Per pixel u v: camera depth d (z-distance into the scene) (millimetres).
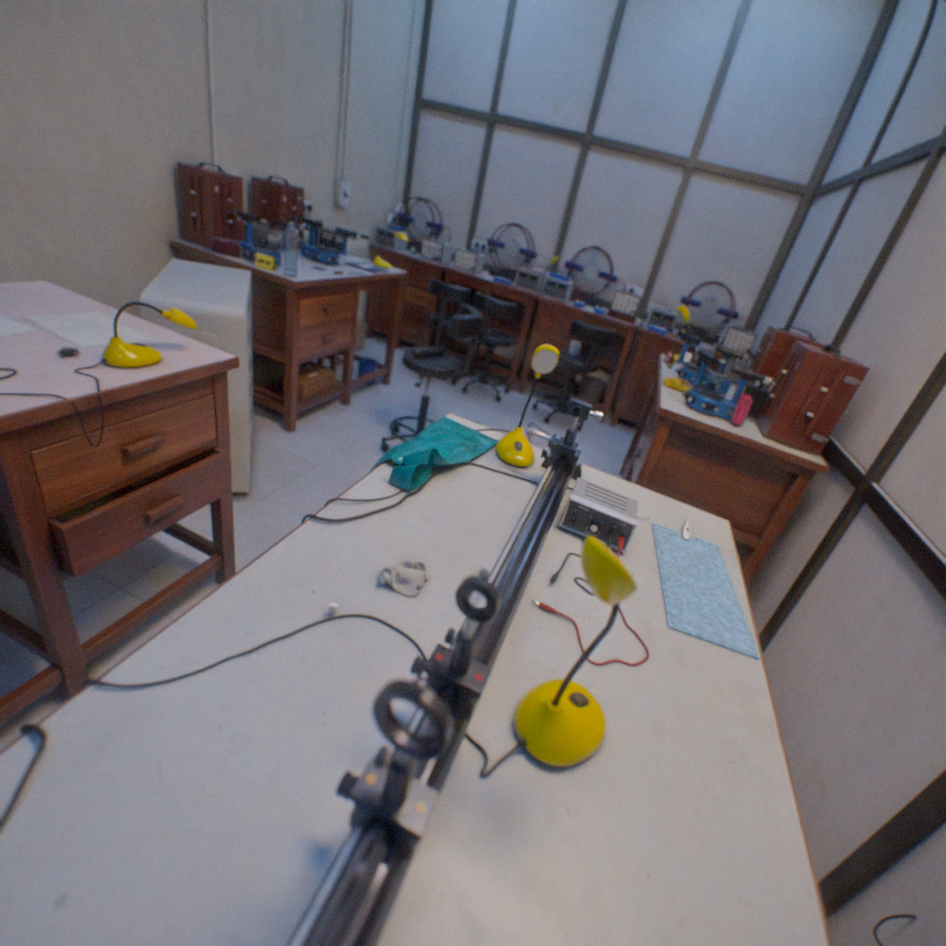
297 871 457
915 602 1351
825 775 1467
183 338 1526
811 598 1891
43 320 1397
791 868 563
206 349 1493
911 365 1757
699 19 3657
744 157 3873
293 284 2573
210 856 451
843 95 3524
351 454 2961
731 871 545
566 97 4158
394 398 3867
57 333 1344
